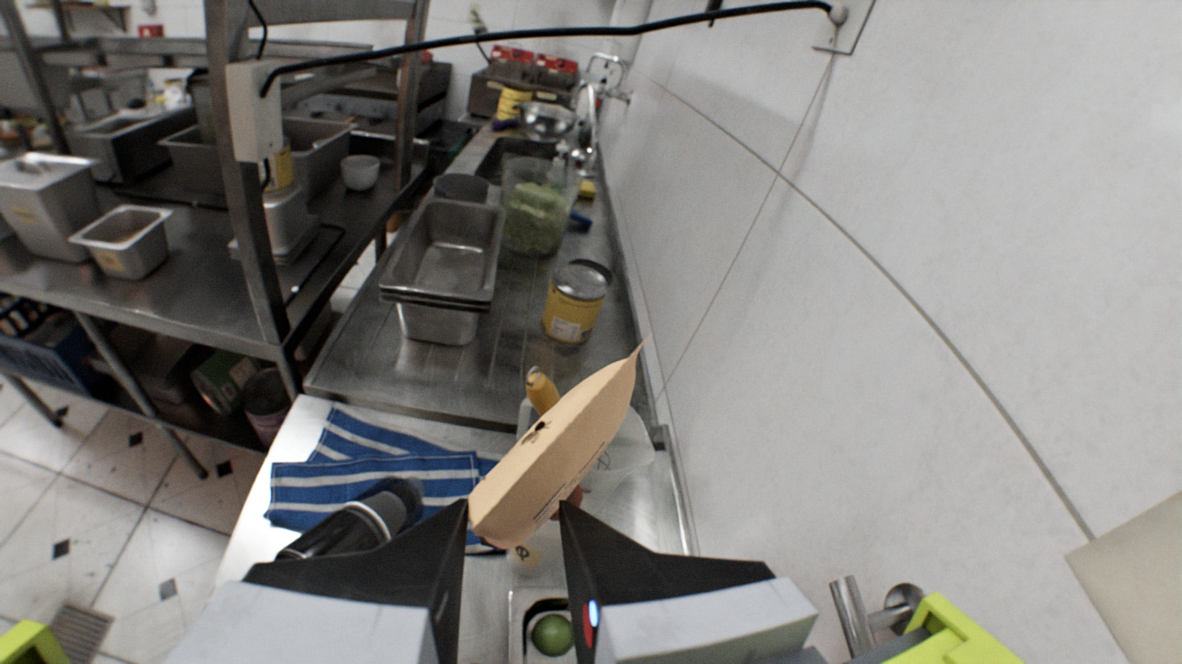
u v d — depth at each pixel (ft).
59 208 1.372
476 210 2.654
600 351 2.506
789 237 1.231
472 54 7.353
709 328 1.687
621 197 3.793
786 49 1.314
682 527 1.487
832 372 0.960
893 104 0.811
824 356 1.000
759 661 0.178
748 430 1.278
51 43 1.352
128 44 1.693
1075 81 0.375
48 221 1.356
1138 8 0.264
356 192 3.310
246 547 1.067
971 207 0.604
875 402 0.802
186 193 2.578
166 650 1.919
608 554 0.263
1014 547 0.415
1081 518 0.331
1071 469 0.364
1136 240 0.308
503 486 0.342
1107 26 0.310
